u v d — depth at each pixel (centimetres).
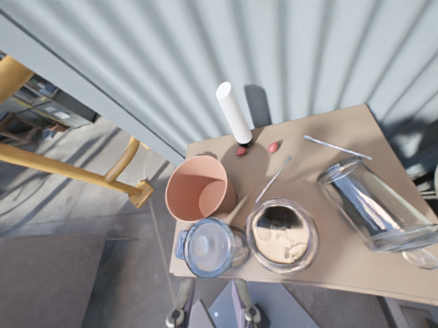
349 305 79.7
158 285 114.8
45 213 198.8
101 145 228.0
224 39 27.8
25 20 27.0
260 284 93.2
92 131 255.8
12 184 257.7
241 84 34.9
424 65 32.2
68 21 26.5
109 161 204.1
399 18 26.1
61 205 196.0
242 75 32.7
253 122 45.8
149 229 138.2
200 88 36.8
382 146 32.4
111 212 163.0
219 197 39.5
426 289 23.4
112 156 206.7
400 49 30.5
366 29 27.1
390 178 29.7
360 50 30.1
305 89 35.6
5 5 25.7
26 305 77.1
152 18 25.4
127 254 134.8
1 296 72.8
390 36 27.9
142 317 109.6
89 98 37.7
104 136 236.4
